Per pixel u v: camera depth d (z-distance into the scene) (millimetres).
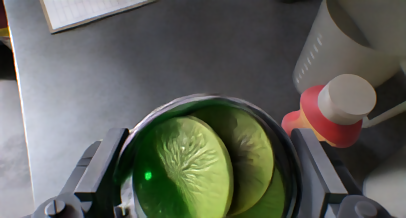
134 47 556
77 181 96
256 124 107
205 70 537
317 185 92
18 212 1195
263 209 109
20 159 1284
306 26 584
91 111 498
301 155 107
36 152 466
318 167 95
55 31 563
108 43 558
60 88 515
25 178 1251
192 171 105
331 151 109
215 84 525
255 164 107
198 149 105
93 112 497
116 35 566
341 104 311
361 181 457
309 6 607
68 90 514
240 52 556
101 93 513
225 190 98
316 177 92
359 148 480
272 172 105
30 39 558
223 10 599
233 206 108
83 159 105
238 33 575
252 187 107
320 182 89
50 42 556
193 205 105
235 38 570
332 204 87
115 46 556
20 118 1364
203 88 521
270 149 106
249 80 530
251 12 598
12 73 1463
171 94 515
